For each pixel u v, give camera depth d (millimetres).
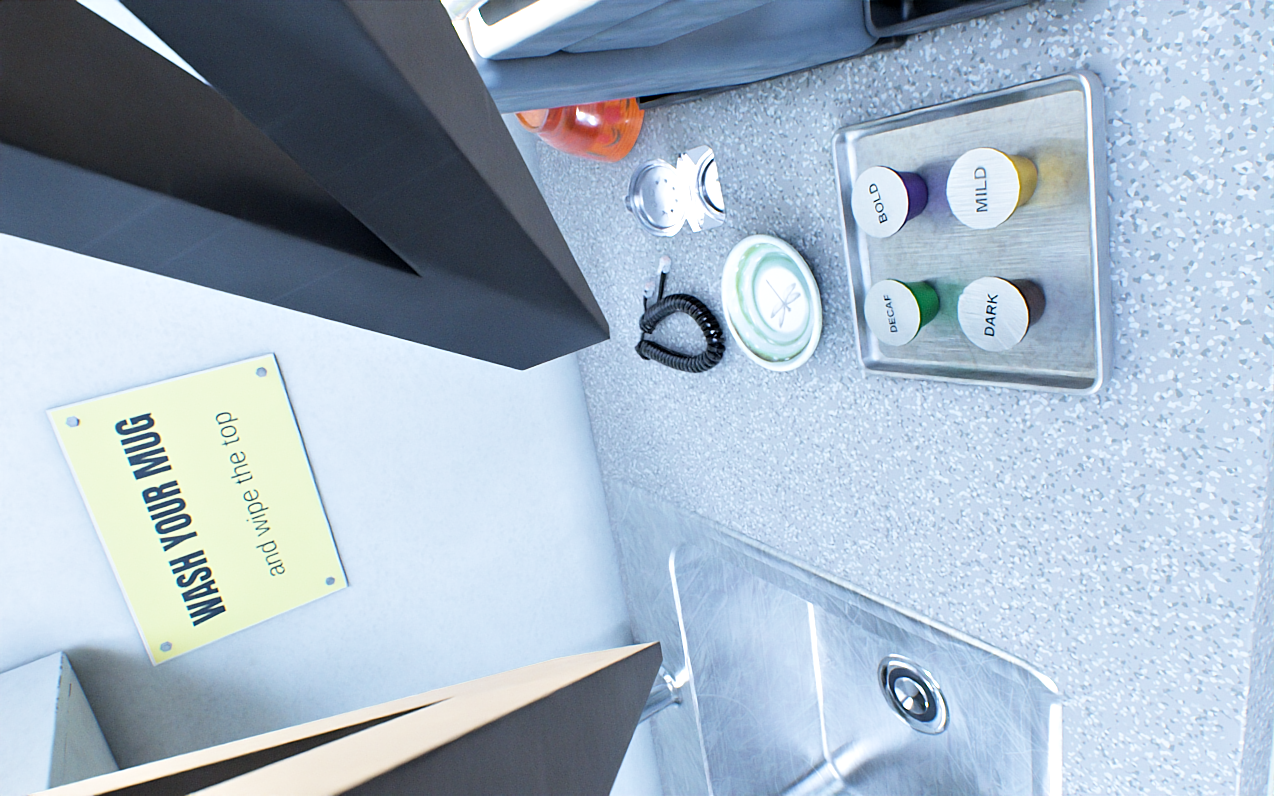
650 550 848
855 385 528
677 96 541
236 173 53
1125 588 413
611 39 291
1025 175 371
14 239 590
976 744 777
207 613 702
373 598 791
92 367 630
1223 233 328
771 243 520
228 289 59
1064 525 431
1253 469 346
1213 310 340
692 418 705
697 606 850
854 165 468
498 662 884
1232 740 391
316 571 749
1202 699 397
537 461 868
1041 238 390
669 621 863
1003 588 479
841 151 466
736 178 561
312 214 56
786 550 649
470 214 54
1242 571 363
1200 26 313
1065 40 356
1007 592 477
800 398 577
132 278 635
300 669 763
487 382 820
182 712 711
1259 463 344
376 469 771
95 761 606
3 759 508
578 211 758
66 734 555
